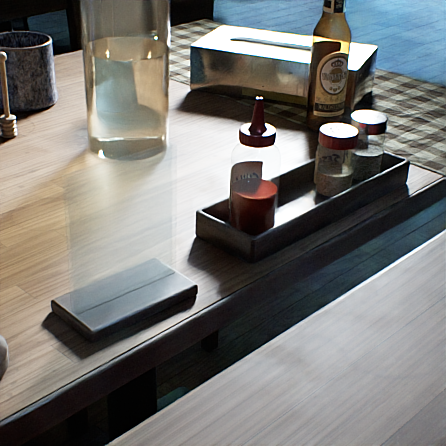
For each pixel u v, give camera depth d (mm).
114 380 660
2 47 1090
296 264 801
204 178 961
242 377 300
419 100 1219
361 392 295
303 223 829
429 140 1082
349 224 872
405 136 1092
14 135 1051
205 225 819
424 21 4415
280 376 301
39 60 1109
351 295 351
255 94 1190
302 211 882
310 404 288
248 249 786
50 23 4153
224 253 810
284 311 1953
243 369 304
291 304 1981
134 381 1205
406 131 1108
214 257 803
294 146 1054
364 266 2147
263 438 273
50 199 902
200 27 1542
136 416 1237
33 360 653
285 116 1144
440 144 1071
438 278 365
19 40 1163
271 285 781
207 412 283
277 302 1986
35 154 1007
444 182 981
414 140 1080
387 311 341
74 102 1172
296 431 276
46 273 768
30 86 1115
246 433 275
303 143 1064
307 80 1151
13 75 1104
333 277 2095
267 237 791
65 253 801
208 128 1100
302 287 2049
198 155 1020
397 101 1212
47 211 877
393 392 295
